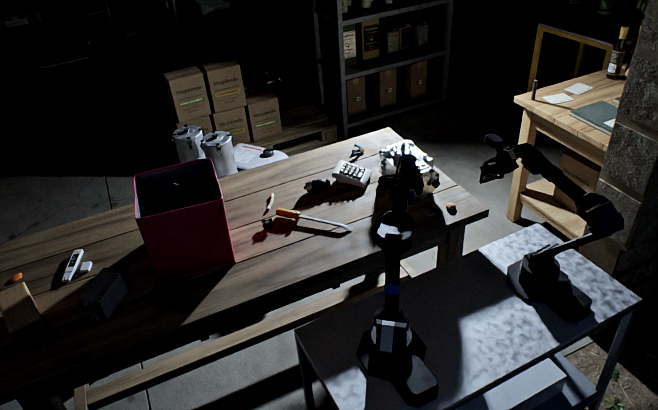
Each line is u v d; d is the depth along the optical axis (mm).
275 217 2008
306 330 1713
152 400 2292
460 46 5474
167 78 3363
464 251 2930
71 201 3603
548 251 1686
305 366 1805
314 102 4615
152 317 1635
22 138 4432
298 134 3881
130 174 3839
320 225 1950
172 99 3429
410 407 1467
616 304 1715
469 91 4586
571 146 2525
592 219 1464
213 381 2350
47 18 5292
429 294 1805
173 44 5643
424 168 1975
